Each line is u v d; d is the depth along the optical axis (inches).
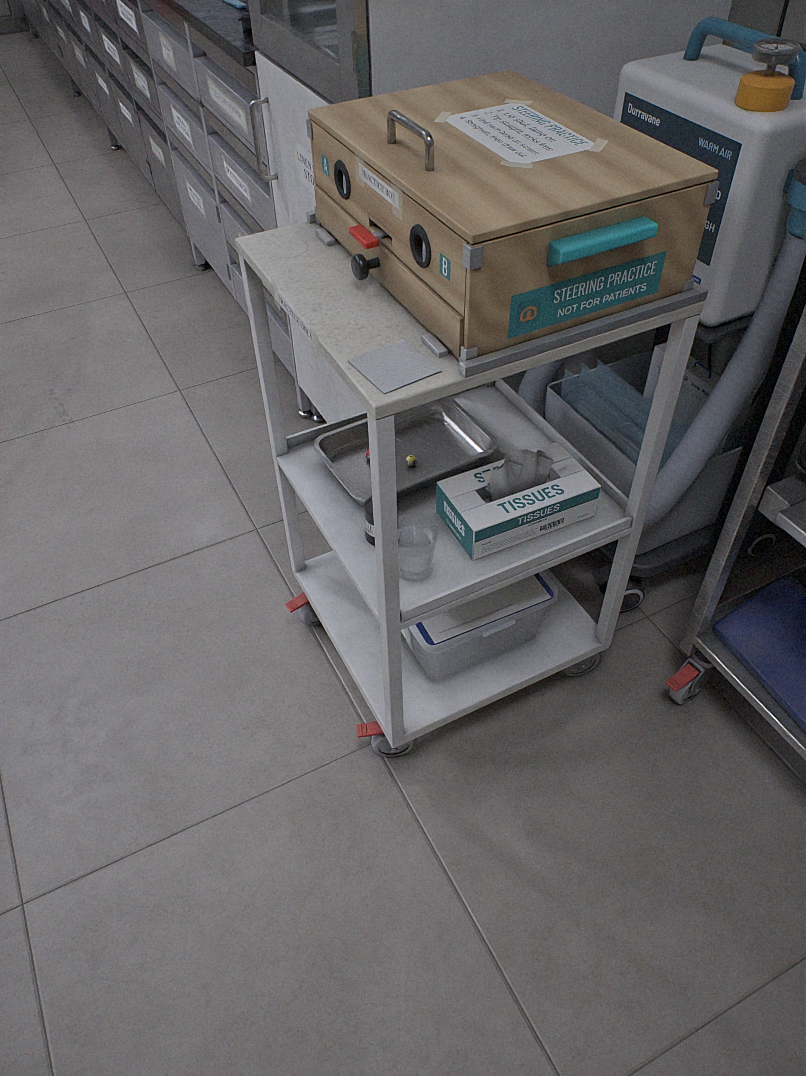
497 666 54.23
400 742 50.95
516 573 44.92
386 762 55.12
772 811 52.02
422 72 46.57
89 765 55.52
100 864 50.69
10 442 80.67
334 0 57.05
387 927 47.65
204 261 104.03
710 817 51.84
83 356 91.26
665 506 53.52
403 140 36.57
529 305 33.31
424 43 45.57
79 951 47.14
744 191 42.56
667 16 51.47
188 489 75.10
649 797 52.89
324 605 58.30
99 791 54.15
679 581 65.78
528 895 48.73
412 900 48.69
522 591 51.90
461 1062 42.81
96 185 124.72
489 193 32.36
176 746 56.37
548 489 46.32
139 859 50.85
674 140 45.45
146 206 118.90
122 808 53.26
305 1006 44.84
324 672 60.41
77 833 52.14
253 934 47.56
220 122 72.32
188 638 62.96
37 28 169.43
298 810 52.86
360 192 37.48
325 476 51.19
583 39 49.84
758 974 45.40
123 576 67.68
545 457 46.73
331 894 49.06
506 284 32.07
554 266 32.62
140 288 101.83
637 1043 43.21
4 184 125.87
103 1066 43.08
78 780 54.75
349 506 49.20
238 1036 43.91
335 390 68.52
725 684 58.81
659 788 53.31
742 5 55.69
